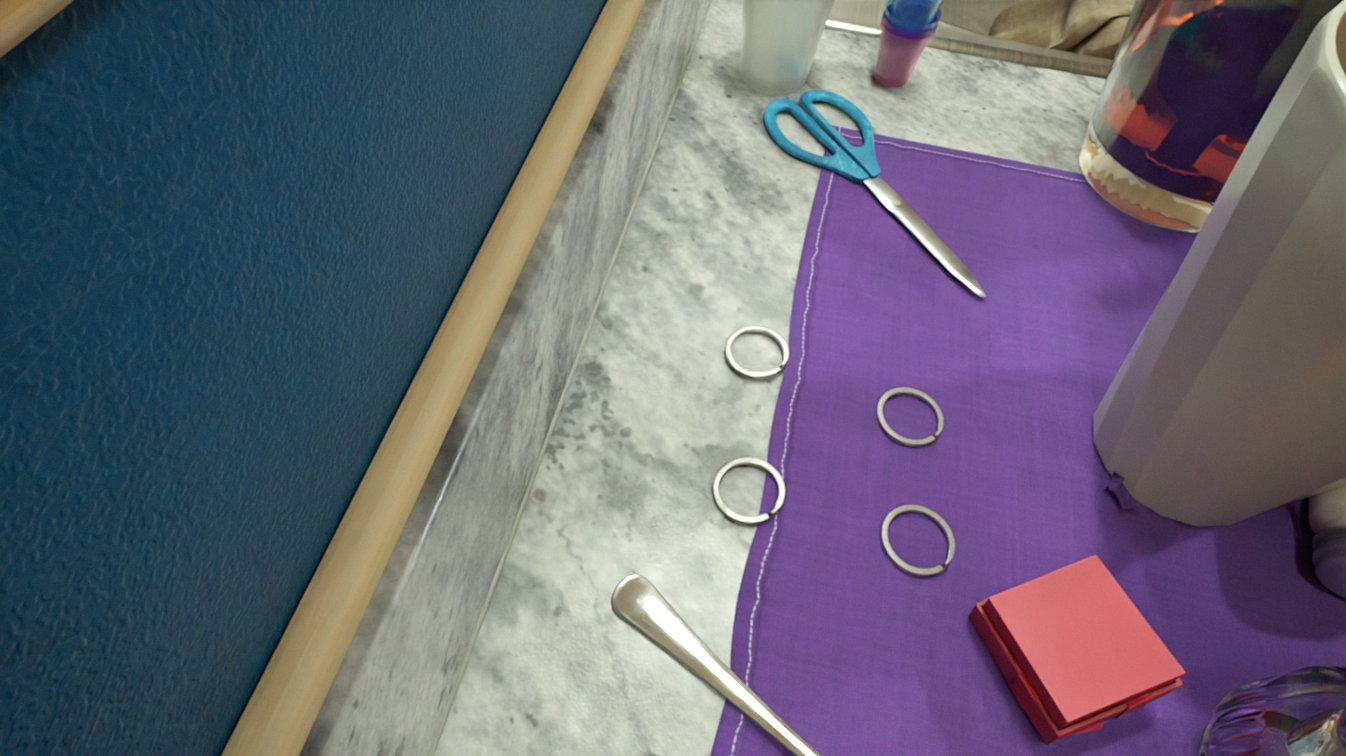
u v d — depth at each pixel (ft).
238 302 0.504
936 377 1.286
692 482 1.161
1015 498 1.166
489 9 0.791
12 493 0.373
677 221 1.468
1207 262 0.911
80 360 0.393
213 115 0.445
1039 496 1.170
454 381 0.827
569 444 1.187
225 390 0.511
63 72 0.350
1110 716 0.943
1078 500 1.166
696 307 1.352
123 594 0.461
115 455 0.430
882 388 1.268
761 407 1.242
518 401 0.977
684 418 1.223
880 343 1.321
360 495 0.729
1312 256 0.764
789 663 1.015
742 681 0.999
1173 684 0.939
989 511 1.152
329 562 0.692
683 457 1.184
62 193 0.363
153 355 0.441
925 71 1.780
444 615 0.869
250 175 0.488
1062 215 1.523
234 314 0.503
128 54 0.381
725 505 1.131
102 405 0.413
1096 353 1.331
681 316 1.339
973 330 1.347
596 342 1.299
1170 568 1.115
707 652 1.011
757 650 1.022
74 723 0.448
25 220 0.348
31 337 0.364
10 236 0.343
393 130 0.653
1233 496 1.041
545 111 1.047
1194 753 0.977
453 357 0.833
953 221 1.498
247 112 0.472
